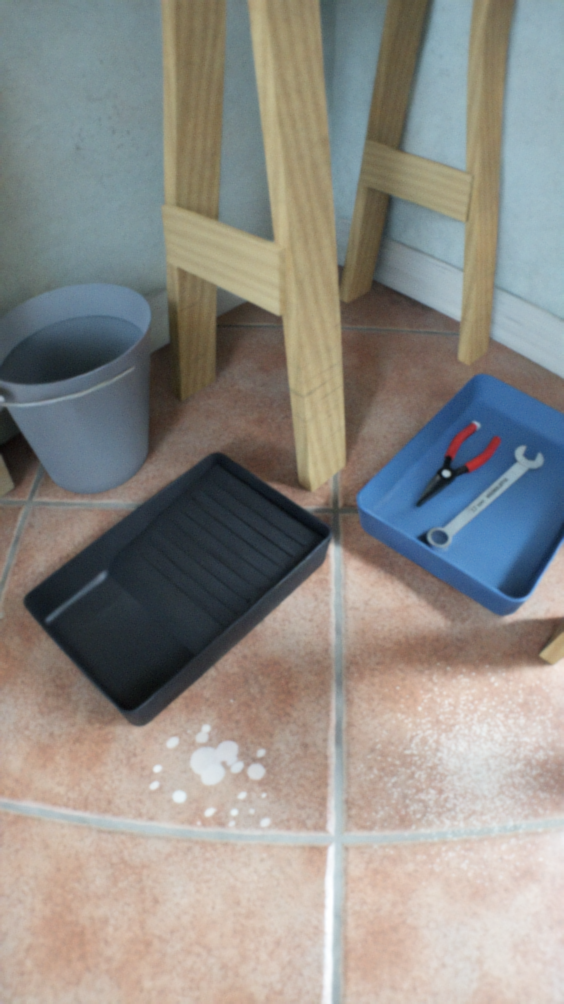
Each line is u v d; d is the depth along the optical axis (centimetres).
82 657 58.2
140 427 69.4
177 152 54.2
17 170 58.5
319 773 51.1
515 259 82.0
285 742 53.1
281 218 50.2
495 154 67.8
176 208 58.7
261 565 62.3
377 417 80.4
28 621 61.0
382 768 51.2
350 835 47.2
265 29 38.1
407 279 98.1
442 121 75.6
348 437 78.0
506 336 90.3
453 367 87.5
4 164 56.9
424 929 41.2
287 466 74.8
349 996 38.2
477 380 79.8
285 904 43.2
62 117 58.3
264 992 38.4
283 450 76.6
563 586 63.1
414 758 51.7
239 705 55.5
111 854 45.7
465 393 78.6
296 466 74.8
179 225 59.3
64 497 72.0
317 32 40.9
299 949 40.6
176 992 38.4
